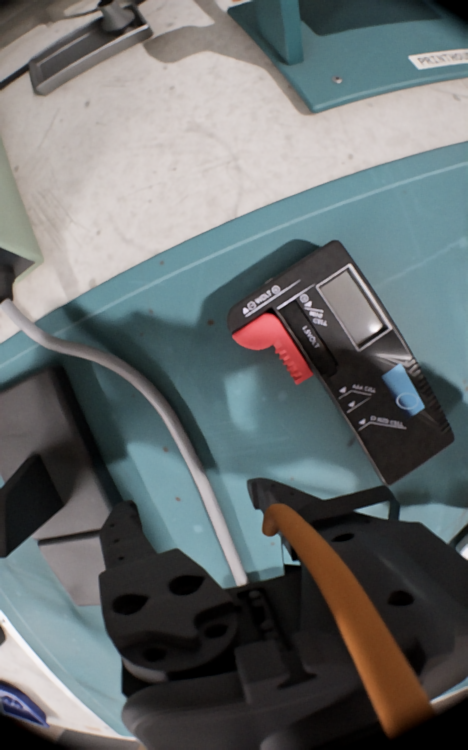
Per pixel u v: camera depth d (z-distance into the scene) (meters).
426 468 0.172
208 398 0.189
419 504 0.174
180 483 0.195
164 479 0.197
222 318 0.184
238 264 0.181
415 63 0.142
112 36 0.178
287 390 0.182
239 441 0.188
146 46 0.179
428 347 0.168
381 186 0.164
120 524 0.101
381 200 0.165
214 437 0.190
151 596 0.050
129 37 0.170
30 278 0.204
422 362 0.169
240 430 0.187
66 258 0.199
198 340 0.187
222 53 0.173
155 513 0.200
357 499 0.087
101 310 0.194
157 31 0.177
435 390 0.169
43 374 0.187
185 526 0.197
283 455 0.185
